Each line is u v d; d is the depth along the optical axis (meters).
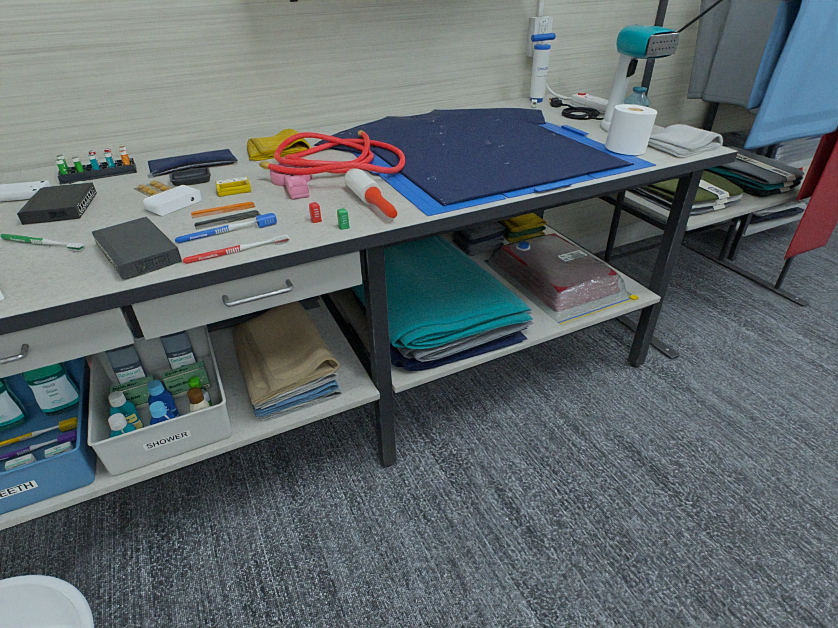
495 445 1.543
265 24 1.411
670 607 1.161
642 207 1.821
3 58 1.215
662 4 1.524
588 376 1.781
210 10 1.342
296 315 1.386
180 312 0.956
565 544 1.287
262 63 1.457
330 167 1.148
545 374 1.793
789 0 1.242
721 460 1.486
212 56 1.396
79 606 1.021
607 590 1.194
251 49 1.427
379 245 1.021
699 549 1.271
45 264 0.924
